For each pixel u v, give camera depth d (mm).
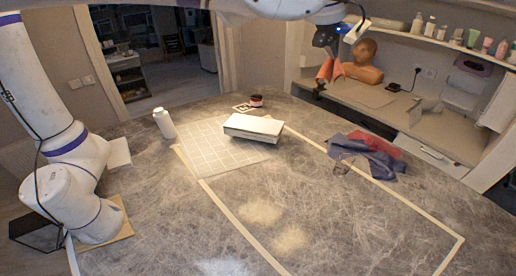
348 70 1523
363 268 447
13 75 297
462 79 980
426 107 1059
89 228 474
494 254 368
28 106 356
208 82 3768
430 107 1063
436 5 845
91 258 470
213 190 716
